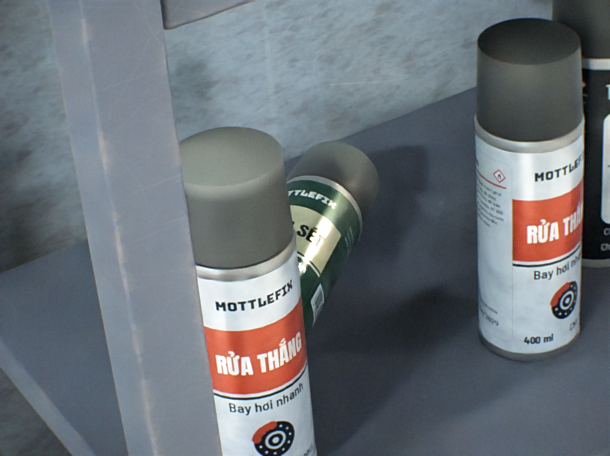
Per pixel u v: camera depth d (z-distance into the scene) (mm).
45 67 1114
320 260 1014
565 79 892
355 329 1034
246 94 1223
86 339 1046
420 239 1114
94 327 1056
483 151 929
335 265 1031
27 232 1167
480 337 1014
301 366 881
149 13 606
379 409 965
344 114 1286
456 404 963
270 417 879
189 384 702
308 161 1095
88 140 632
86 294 1089
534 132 903
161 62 620
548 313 973
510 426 942
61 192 1169
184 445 717
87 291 1092
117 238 646
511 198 930
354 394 979
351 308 1053
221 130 840
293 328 862
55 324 1062
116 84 613
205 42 1180
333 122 1283
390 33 1274
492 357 998
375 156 1212
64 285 1100
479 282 992
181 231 662
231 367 858
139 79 617
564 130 908
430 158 1204
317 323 1042
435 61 1314
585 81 995
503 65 887
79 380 1010
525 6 1343
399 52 1288
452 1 1295
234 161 812
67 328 1058
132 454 739
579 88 907
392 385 983
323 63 1251
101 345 1039
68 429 975
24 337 1052
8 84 1104
